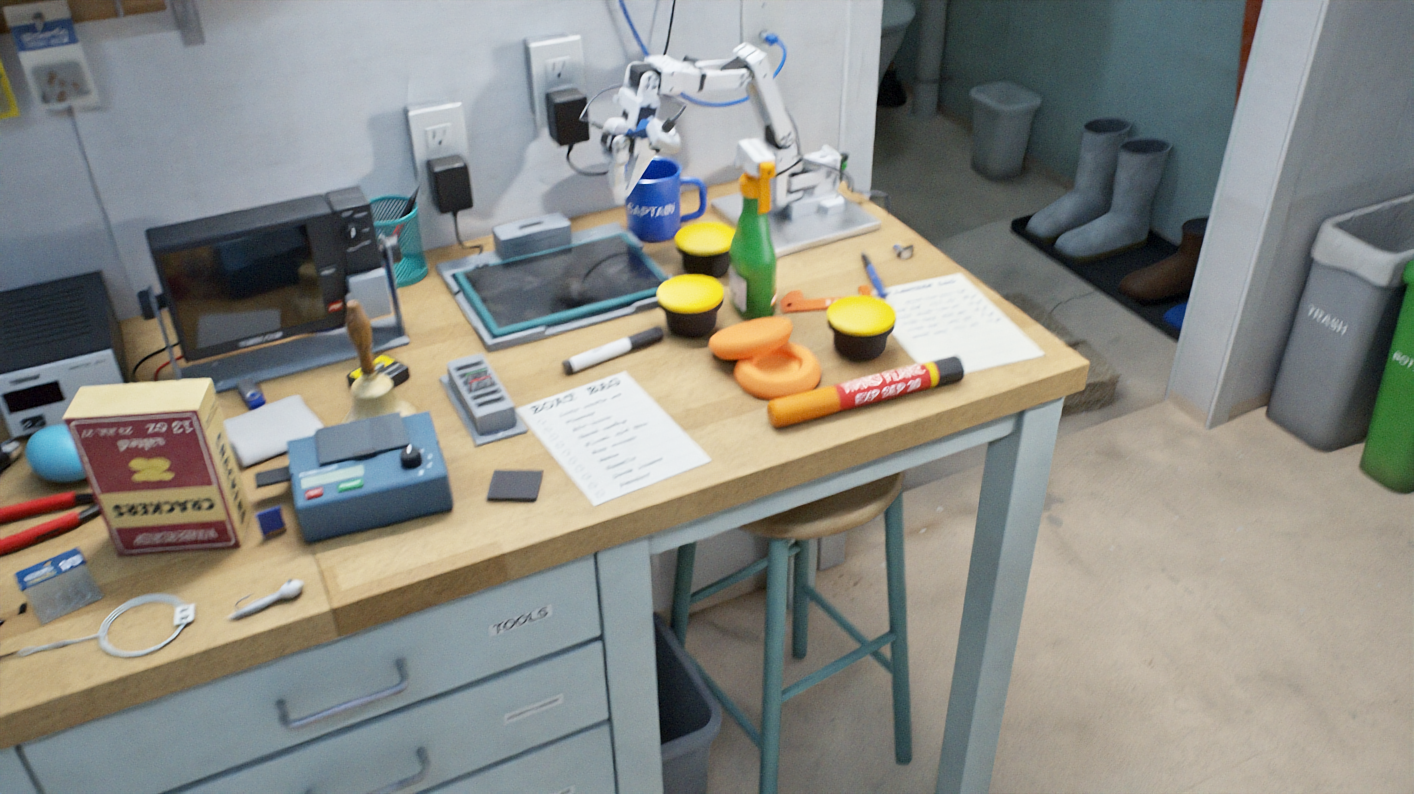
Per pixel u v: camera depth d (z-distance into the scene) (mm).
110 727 1125
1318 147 2478
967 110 4217
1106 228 3445
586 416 1378
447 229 1710
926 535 2543
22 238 1467
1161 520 2570
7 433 1370
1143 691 2195
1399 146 2598
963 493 2651
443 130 1578
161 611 1139
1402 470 2590
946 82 4284
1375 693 2183
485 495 1269
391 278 1476
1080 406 2882
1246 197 2539
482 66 1609
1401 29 2399
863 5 1807
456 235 1644
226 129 1506
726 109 1810
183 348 1386
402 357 1485
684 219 1724
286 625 1126
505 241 1644
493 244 1717
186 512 1177
